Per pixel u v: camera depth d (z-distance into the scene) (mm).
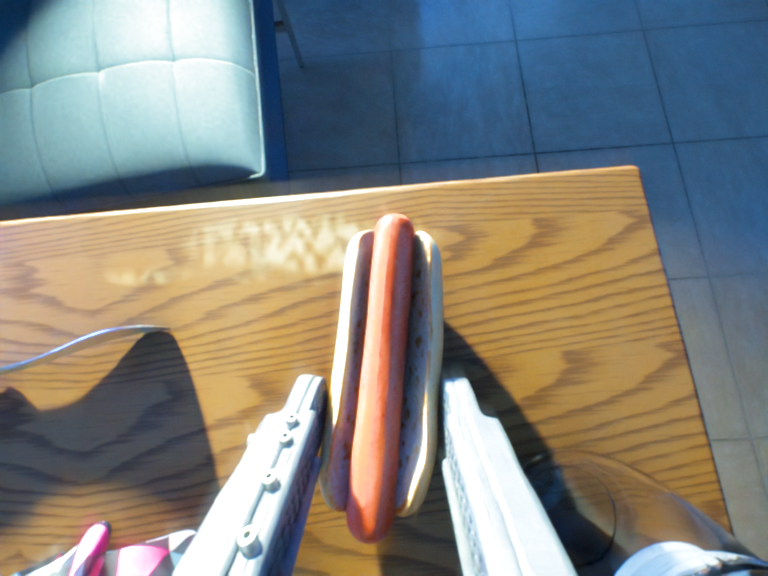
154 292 149
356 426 105
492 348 139
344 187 875
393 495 97
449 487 90
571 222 148
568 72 920
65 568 105
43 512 132
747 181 838
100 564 105
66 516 132
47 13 424
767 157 848
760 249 802
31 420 140
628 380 134
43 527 131
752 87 890
